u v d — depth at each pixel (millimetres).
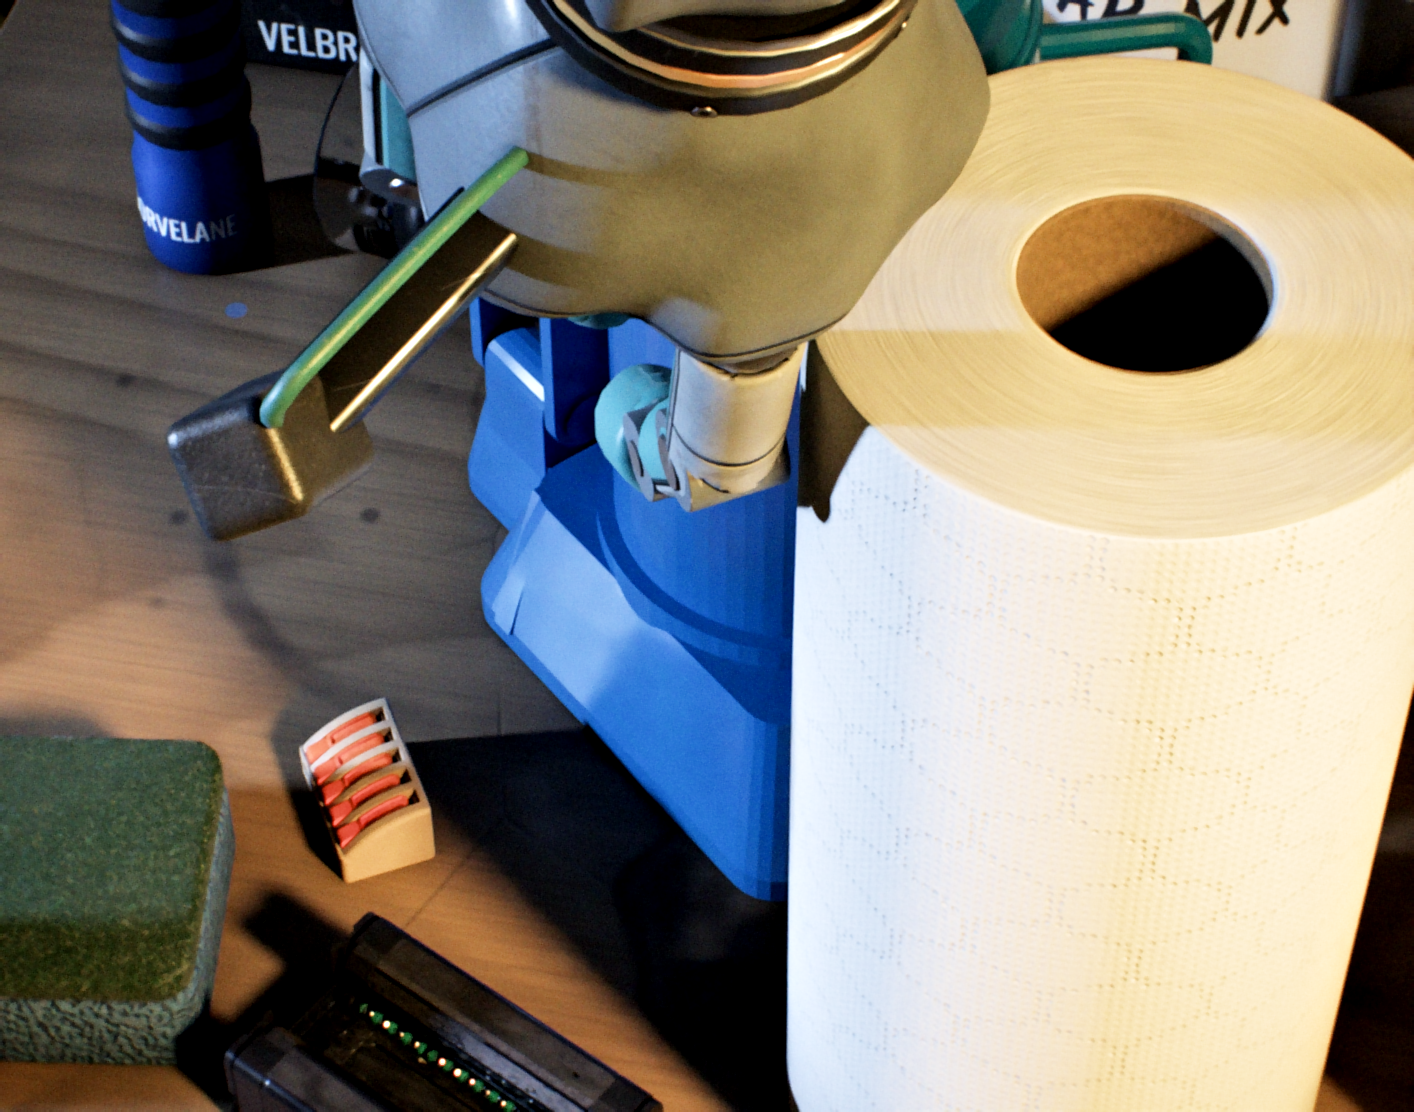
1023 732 554
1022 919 590
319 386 474
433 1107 703
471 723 788
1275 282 551
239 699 793
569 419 783
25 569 820
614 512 765
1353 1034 730
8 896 716
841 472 547
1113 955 594
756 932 748
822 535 567
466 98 477
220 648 803
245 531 467
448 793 774
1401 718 594
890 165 479
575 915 752
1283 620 533
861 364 538
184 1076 724
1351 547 528
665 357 695
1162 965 597
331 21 922
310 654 802
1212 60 699
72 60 946
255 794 774
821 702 597
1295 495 520
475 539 826
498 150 473
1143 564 518
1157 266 575
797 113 464
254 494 464
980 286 550
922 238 558
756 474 552
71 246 896
